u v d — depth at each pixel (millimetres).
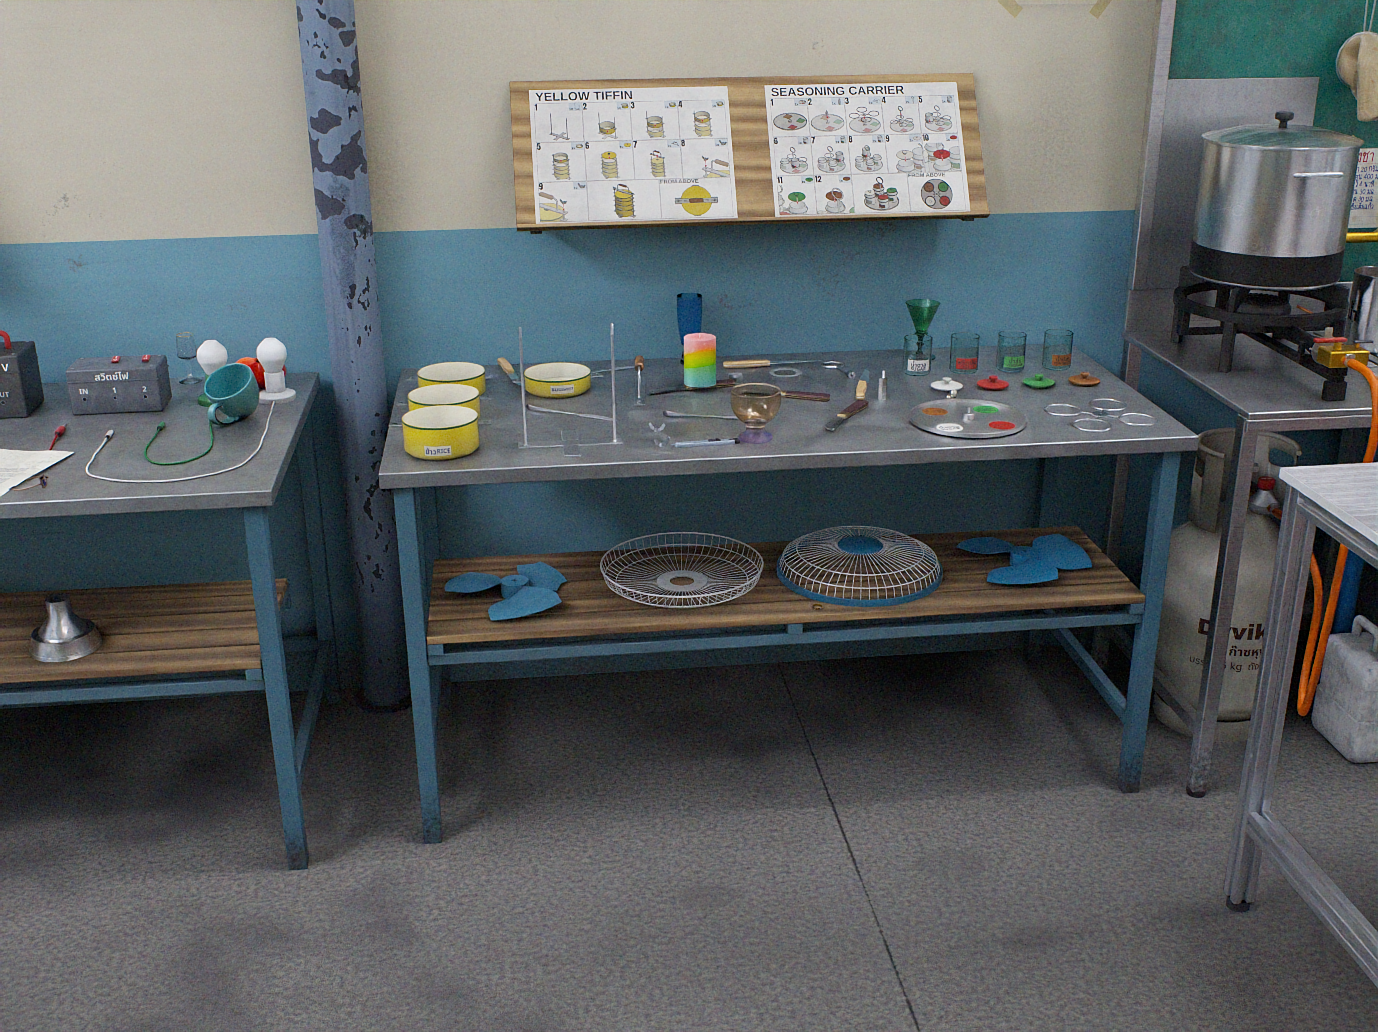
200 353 3029
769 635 2913
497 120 3159
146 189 3128
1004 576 3035
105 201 3127
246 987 2588
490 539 3512
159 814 3100
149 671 2719
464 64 3109
